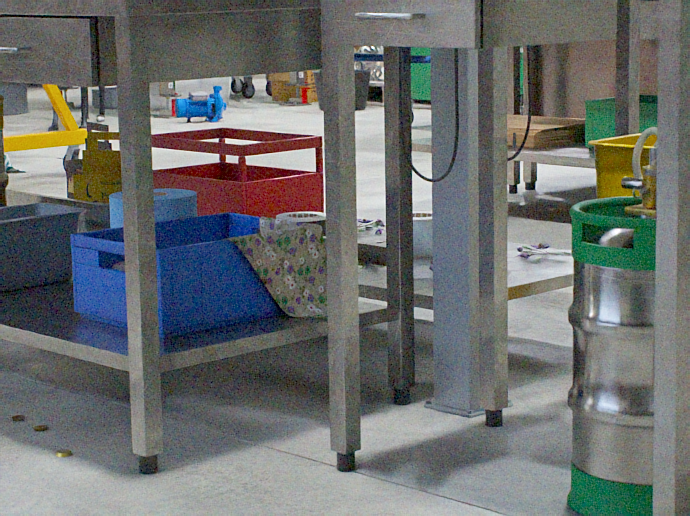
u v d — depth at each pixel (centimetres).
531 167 671.5
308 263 347.1
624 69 393.6
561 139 599.9
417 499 291.7
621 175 350.4
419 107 1041.9
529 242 550.7
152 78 310.8
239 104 1100.5
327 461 314.7
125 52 296.0
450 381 346.9
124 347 319.7
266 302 341.8
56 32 307.2
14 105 1052.3
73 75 305.2
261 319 342.3
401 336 349.8
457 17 271.9
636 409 271.0
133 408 307.8
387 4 282.5
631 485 273.4
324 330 340.0
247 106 1084.3
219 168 476.2
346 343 303.6
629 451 272.8
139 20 295.8
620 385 271.8
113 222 375.1
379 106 1066.3
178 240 361.5
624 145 347.4
